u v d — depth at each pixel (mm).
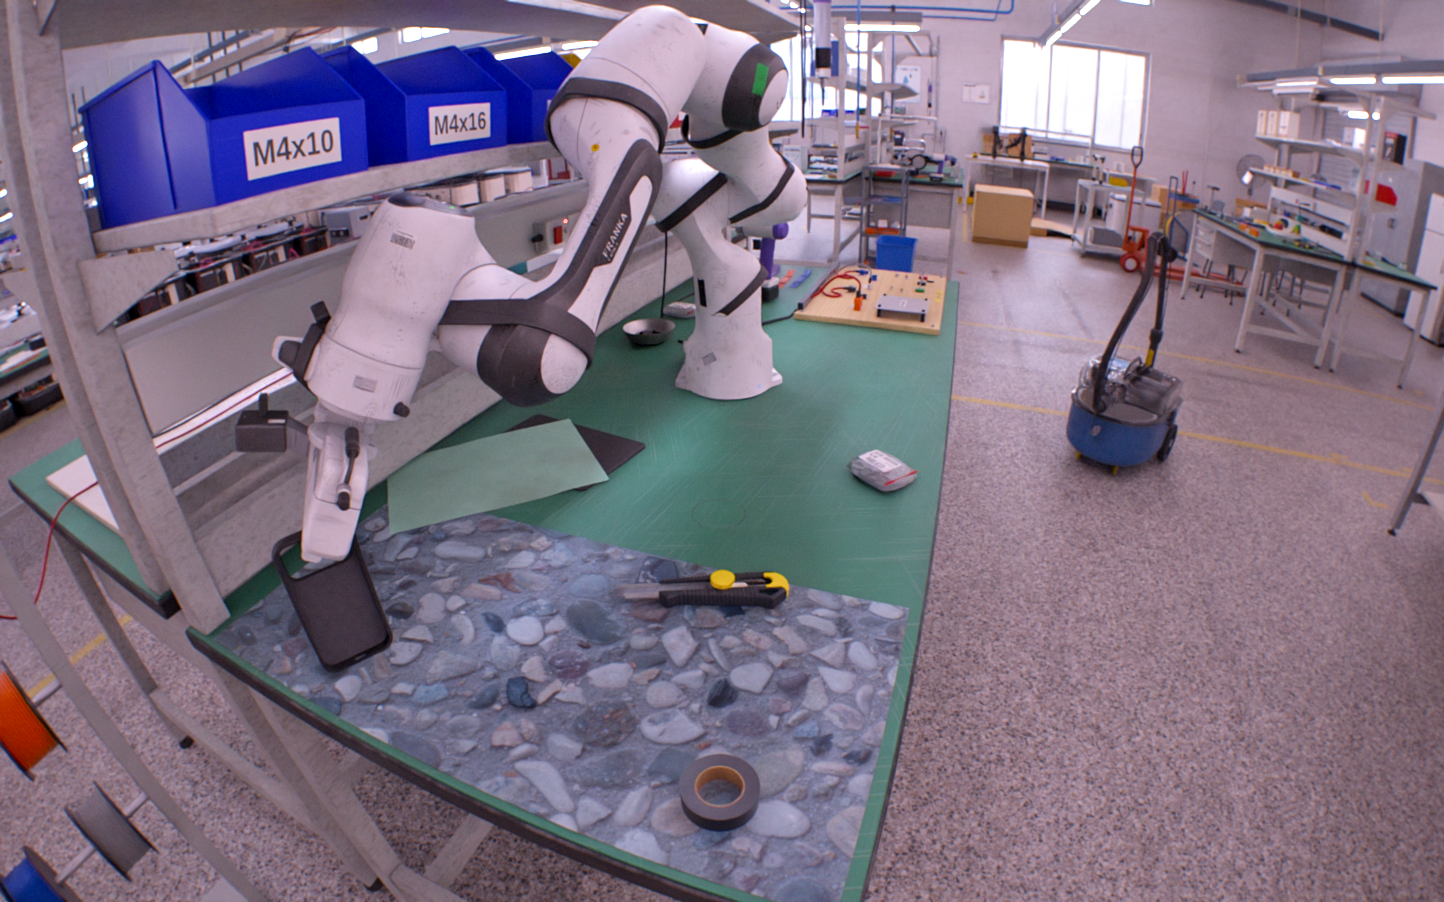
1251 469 2280
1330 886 804
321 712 532
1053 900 972
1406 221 4480
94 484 836
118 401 489
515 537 779
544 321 497
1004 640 1608
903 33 4090
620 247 550
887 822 1181
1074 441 2343
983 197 6158
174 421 548
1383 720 1108
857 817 444
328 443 469
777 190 951
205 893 956
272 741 816
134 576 662
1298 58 6525
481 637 628
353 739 511
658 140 592
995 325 3930
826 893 391
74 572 1008
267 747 806
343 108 446
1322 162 6725
